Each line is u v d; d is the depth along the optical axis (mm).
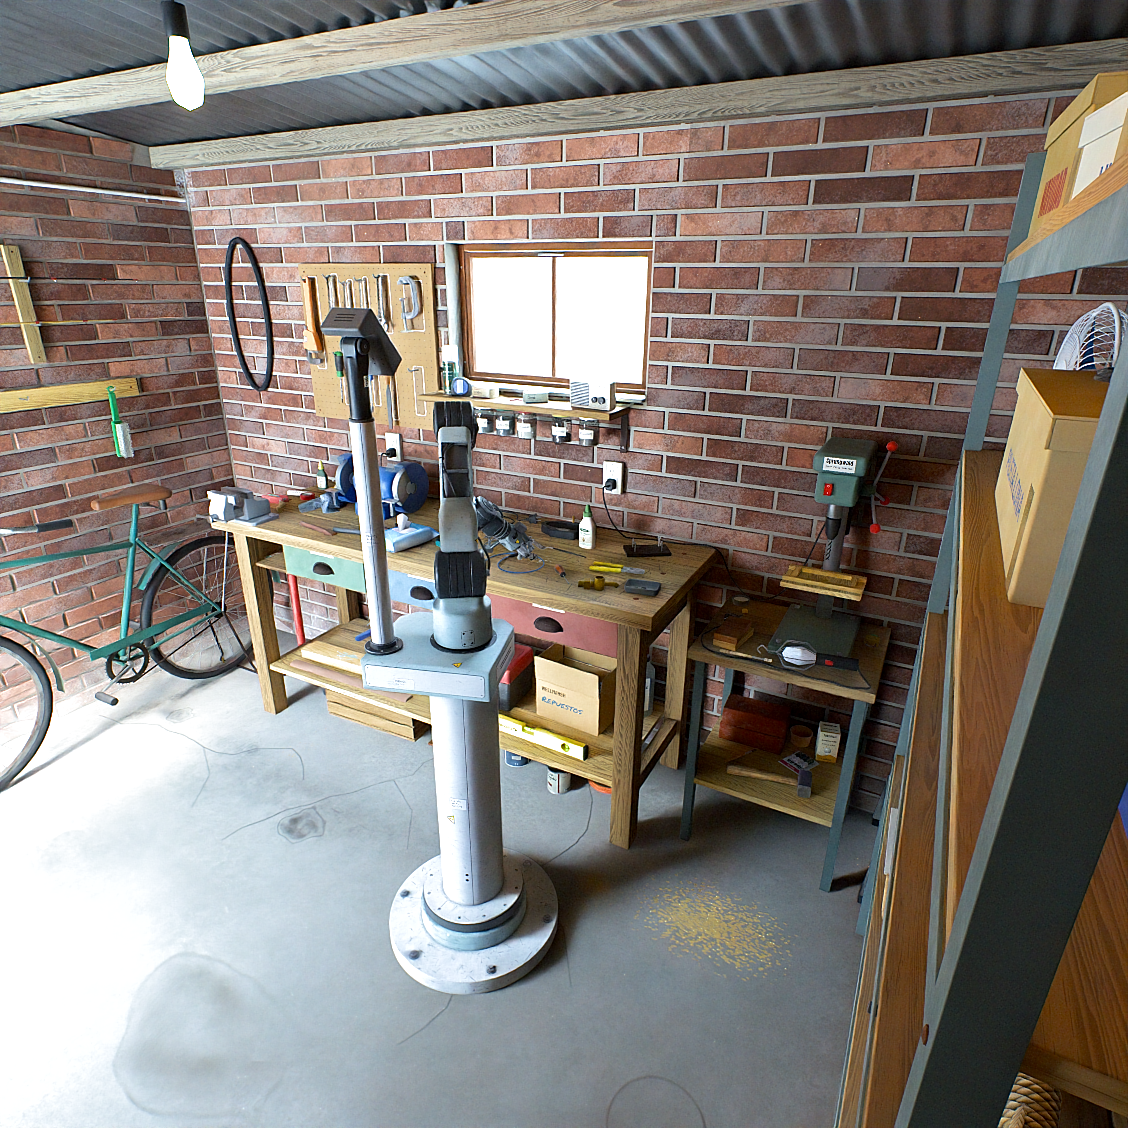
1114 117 816
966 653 664
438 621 1663
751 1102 1605
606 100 1998
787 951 1971
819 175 1944
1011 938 304
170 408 3157
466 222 2482
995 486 1228
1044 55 1550
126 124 2615
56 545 2836
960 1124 348
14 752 2755
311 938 1992
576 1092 1621
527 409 2410
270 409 3231
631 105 1972
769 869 2247
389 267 2659
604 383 2303
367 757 2752
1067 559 263
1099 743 262
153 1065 1665
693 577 2222
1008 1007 315
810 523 2261
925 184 1836
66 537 2870
